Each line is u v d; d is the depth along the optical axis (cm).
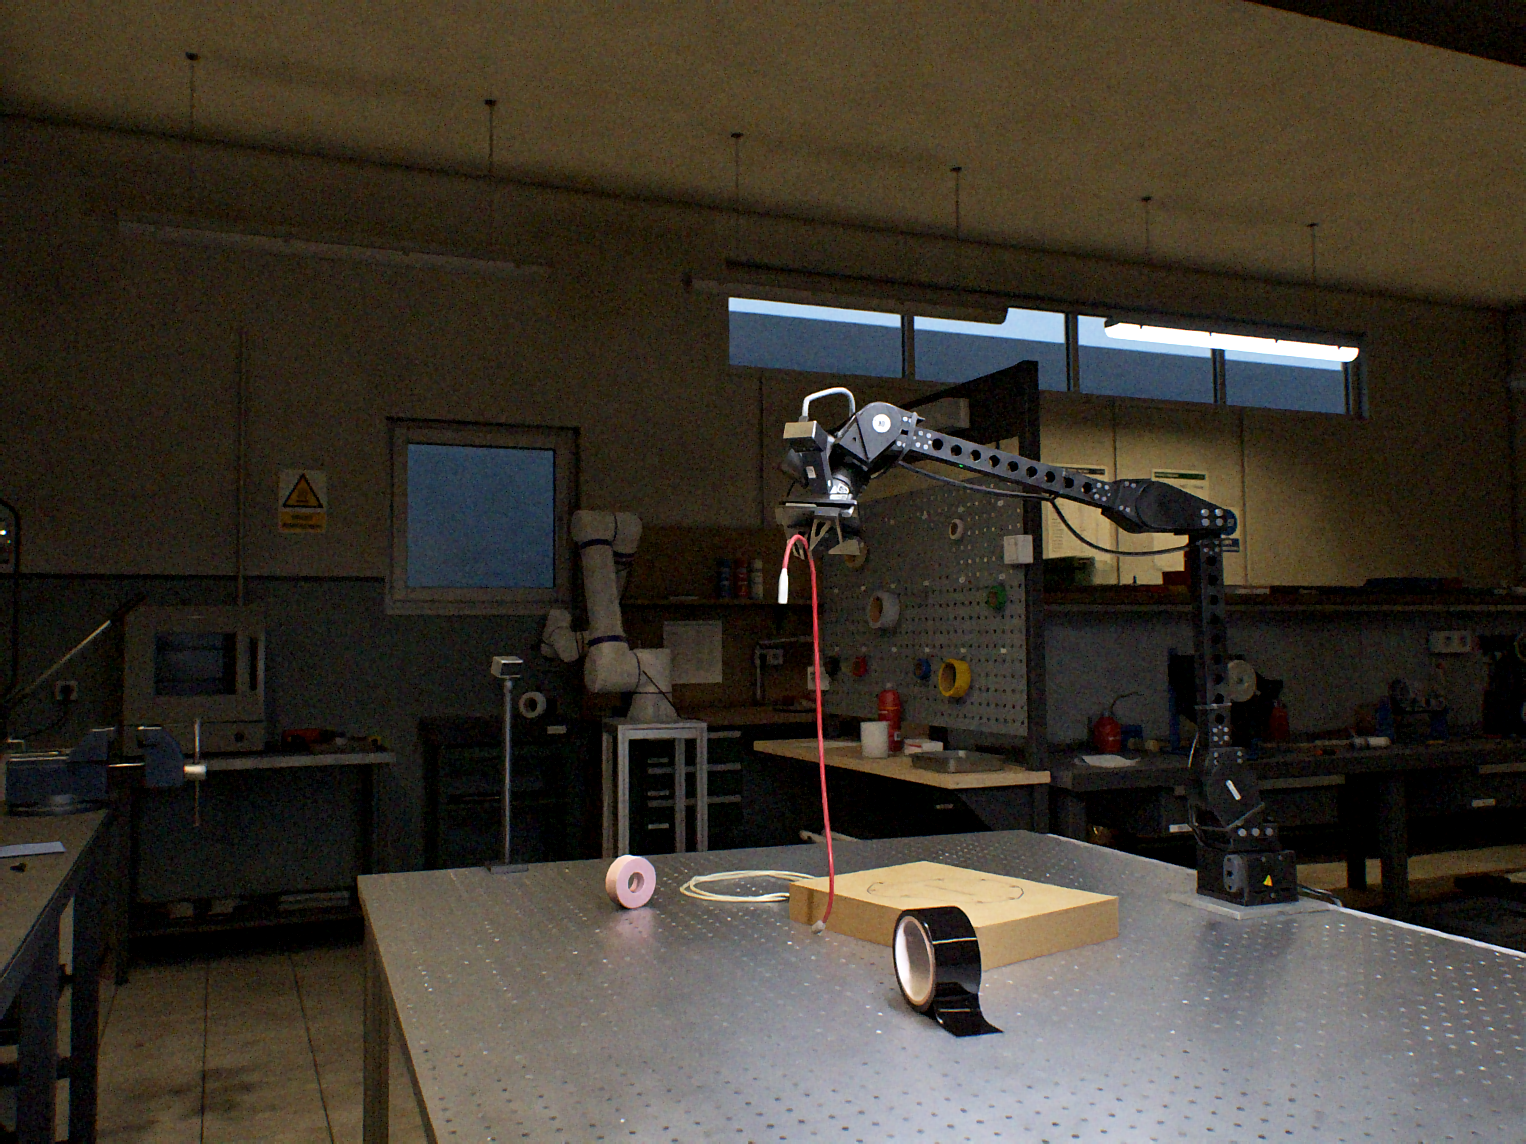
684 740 525.0
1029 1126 95.0
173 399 534.6
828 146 557.1
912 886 162.3
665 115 522.5
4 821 240.3
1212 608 172.5
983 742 373.9
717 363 631.5
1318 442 783.9
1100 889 183.2
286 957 495.3
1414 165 586.2
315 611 551.6
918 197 622.9
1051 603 369.2
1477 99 514.1
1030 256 708.4
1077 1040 115.1
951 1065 108.7
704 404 627.5
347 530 558.7
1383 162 582.1
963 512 342.2
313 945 514.5
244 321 547.2
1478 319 845.7
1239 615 414.3
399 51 463.7
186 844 526.7
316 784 547.7
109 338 526.5
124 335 528.7
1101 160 576.5
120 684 520.7
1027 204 634.5
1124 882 188.2
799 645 635.9
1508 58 433.4
